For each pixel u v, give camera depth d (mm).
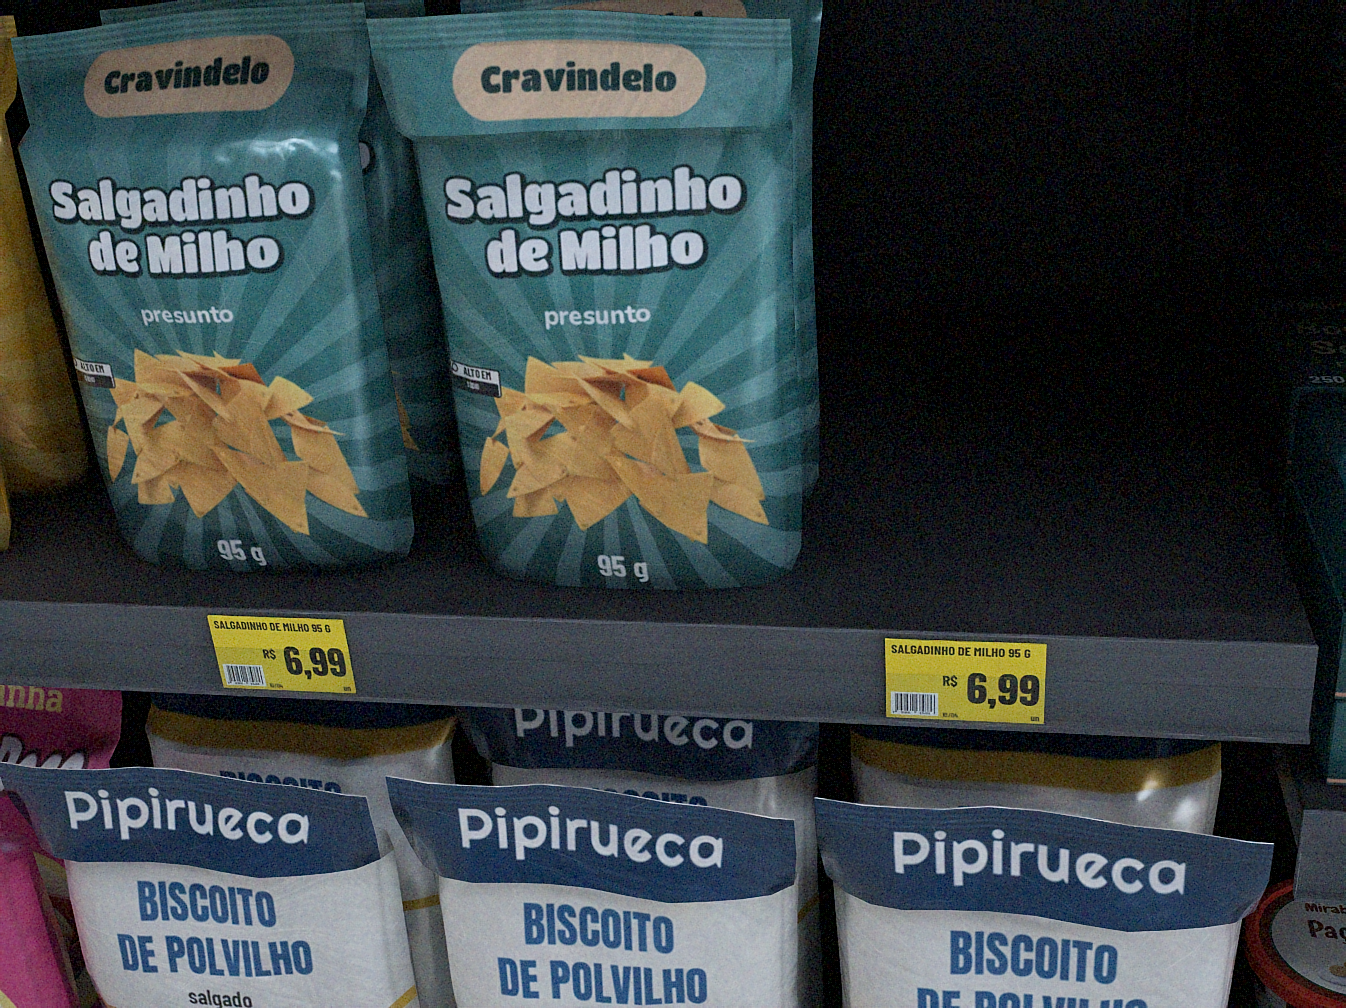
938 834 667
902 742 791
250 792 724
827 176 970
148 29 664
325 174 645
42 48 678
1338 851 645
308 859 727
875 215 975
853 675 652
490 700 689
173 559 734
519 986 738
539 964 733
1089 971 681
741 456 644
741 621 656
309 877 745
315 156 643
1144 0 891
